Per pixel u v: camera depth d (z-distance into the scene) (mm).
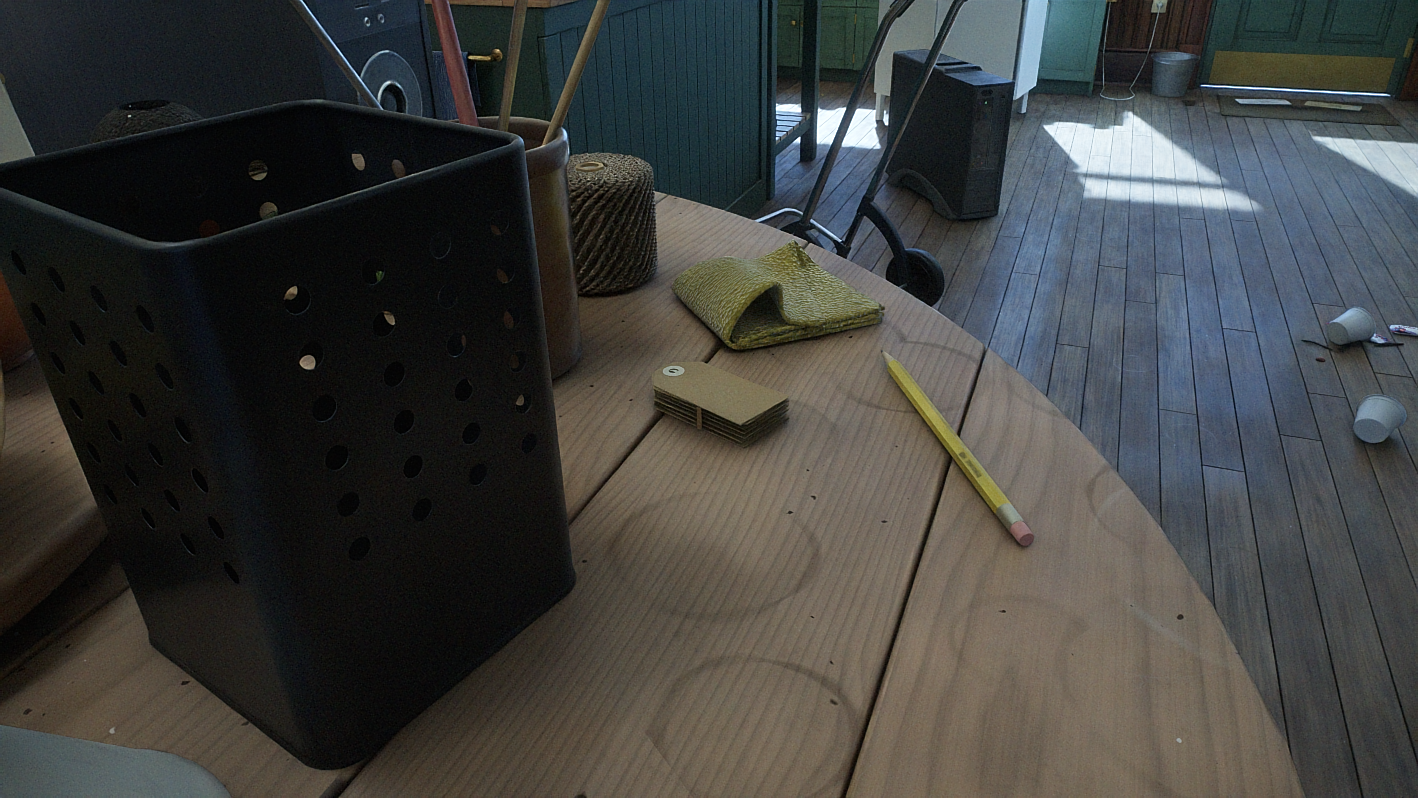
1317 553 1778
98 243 229
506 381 310
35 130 1146
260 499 250
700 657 338
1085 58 5008
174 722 317
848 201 3643
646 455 454
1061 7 4940
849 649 340
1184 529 1848
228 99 1036
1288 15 4925
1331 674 1518
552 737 309
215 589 284
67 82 1095
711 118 3004
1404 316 2659
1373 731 1419
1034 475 432
